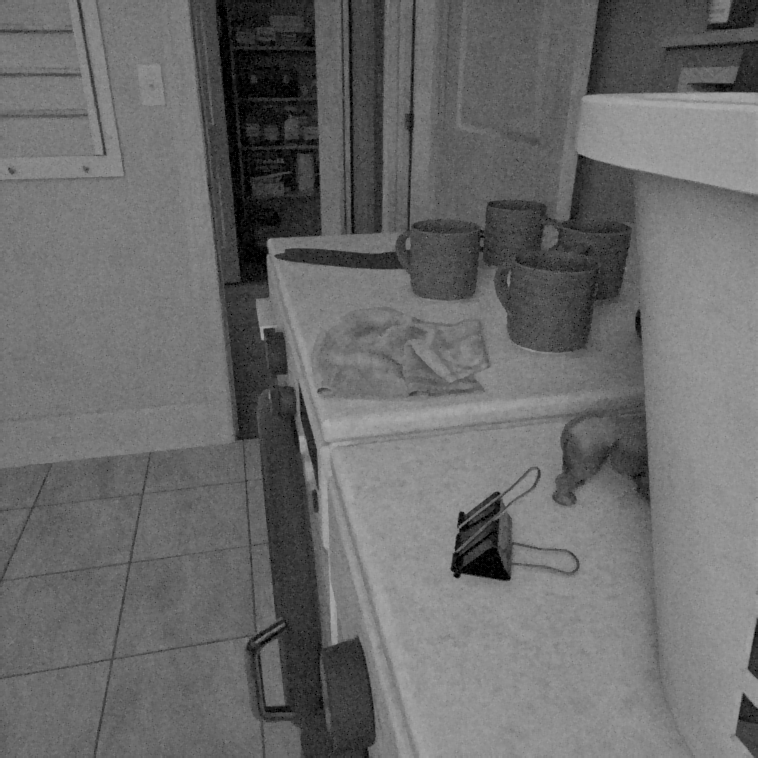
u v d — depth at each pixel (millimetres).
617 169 1509
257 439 2377
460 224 825
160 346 2151
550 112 1367
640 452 397
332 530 485
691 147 150
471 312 760
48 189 1874
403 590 346
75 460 2243
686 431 208
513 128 1568
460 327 617
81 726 1321
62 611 1606
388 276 899
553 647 311
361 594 380
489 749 264
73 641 1521
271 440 824
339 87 3487
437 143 2772
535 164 1456
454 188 2005
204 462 2234
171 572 1734
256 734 1306
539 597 341
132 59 1781
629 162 172
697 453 205
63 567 1751
